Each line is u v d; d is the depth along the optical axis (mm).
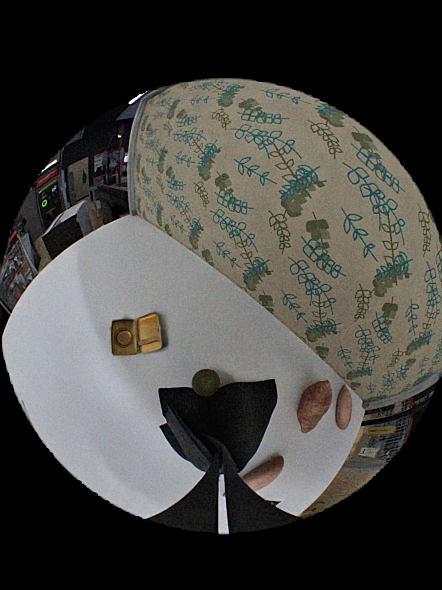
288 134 86
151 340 261
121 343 245
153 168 299
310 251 225
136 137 186
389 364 163
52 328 181
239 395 227
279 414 243
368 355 219
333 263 204
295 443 198
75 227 675
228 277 427
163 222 466
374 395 224
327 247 196
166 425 183
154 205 433
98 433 116
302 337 363
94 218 1743
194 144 182
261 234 273
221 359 293
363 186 77
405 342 113
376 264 136
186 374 258
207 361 284
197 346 297
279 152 128
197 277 404
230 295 395
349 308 221
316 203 160
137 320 288
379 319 169
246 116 80
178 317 323
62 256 308
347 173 82
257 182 198
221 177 229
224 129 125
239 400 215
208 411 194
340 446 171
